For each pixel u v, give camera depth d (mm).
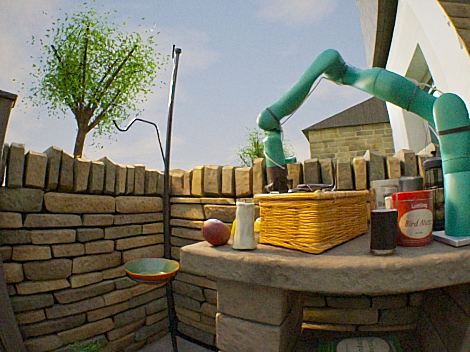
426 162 472
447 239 280
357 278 305
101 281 765
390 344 400
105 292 754
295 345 623
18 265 445
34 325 419
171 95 893
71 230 677
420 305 519
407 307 545
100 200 824
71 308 587
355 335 561
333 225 453
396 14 1228
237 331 459
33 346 368
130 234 945
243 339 447
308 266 353
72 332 549
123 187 943
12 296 392
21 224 495
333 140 4370
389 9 1202
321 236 413
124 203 940
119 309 796
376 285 285
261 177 938
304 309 758
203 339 965
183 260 489
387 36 1551
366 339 458
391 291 269
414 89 404
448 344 223
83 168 760
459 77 628
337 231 465
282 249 474
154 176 1120
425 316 425
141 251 987
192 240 1090
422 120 1619
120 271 856
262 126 738
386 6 1181
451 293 311
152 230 1069
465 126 267
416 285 245
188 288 1045
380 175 703
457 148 286
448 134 305
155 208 1117
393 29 1428
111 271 816
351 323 648
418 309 511
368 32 1814
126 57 6089
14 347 271
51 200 622
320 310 725
